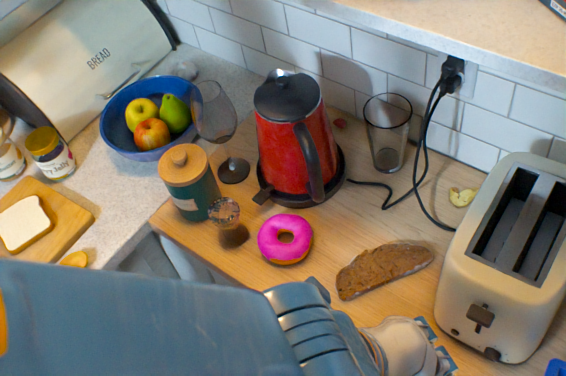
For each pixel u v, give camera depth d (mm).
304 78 1001
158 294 249
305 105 962
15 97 1264
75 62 1291
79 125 1318
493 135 1008
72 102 1290
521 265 839
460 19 626
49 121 1258
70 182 1245
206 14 1312
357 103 1191
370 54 1060
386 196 1093
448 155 1125
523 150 988
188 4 1330
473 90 958
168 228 1130
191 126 1182
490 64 600
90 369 197
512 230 796
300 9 1094
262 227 1053
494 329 805
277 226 1051
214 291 281
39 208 1168
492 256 855
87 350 201
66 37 1295
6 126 1367
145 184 1208
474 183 1079
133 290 239
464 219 820
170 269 1378
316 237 1064
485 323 754
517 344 807
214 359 247
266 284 1022
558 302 753
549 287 741
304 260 1039
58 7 1334
